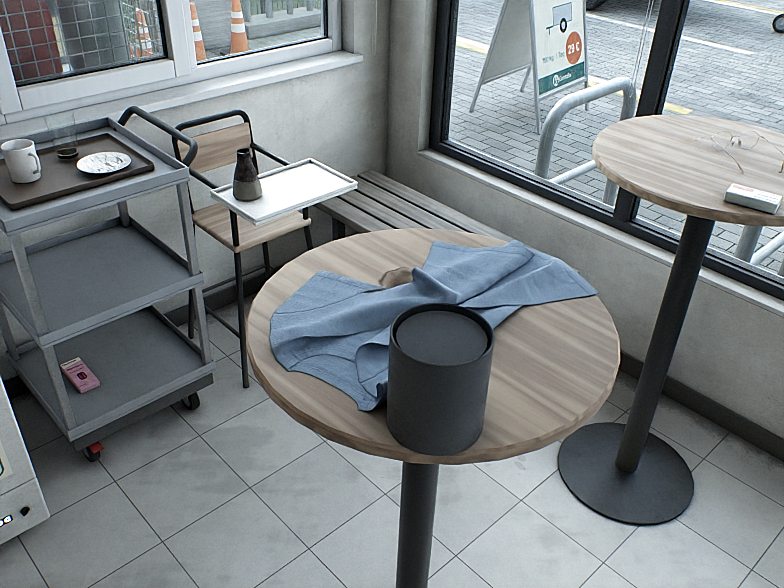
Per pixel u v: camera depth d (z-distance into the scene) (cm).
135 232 247.2
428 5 287.4
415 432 91.4
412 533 143.8
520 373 107.0
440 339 89.8
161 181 198.7
